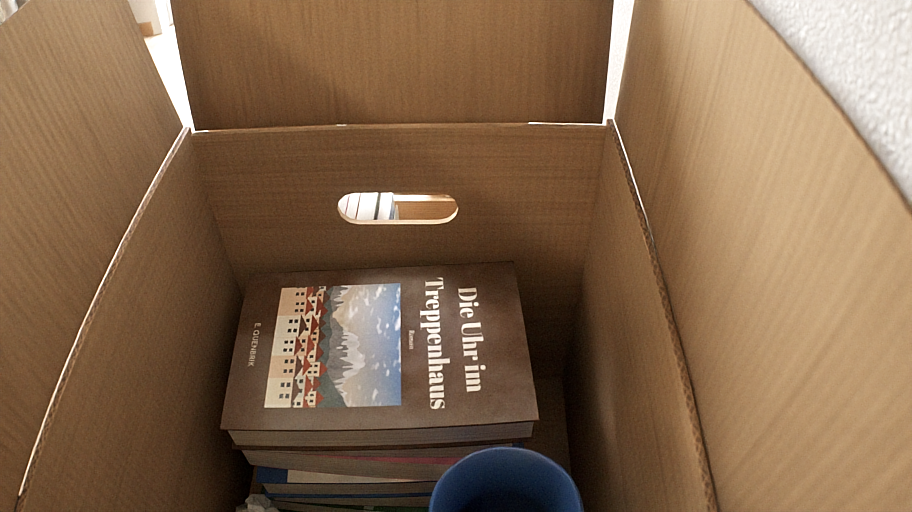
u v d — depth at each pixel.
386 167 0.473
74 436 0.281
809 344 0.176
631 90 0.395
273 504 0.537
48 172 0.293
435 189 0.486
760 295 0.214
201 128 0.454
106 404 0.320
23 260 0.266
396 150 0.462
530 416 0.414
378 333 0.469
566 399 0.621
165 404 0.400
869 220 0.146
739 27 0.228
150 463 0.367
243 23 0.405
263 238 0.524
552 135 0.450
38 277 0.277
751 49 0.219
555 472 0.329
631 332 0.377
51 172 0.295
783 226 0.198
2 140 0.256
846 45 0.176
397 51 0.419
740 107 0.233
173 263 0.426
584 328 0.535
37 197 0.282
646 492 0.323
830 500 0.150
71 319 0.299
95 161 0.337
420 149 0.461
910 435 0.118
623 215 0.401
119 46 0.367
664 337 0.310
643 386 0.345
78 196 0.318
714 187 0.262
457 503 0.345
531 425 0.422
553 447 0.594
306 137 0.454
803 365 0.179
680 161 0.306
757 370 0.212
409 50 0.418
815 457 0.163
